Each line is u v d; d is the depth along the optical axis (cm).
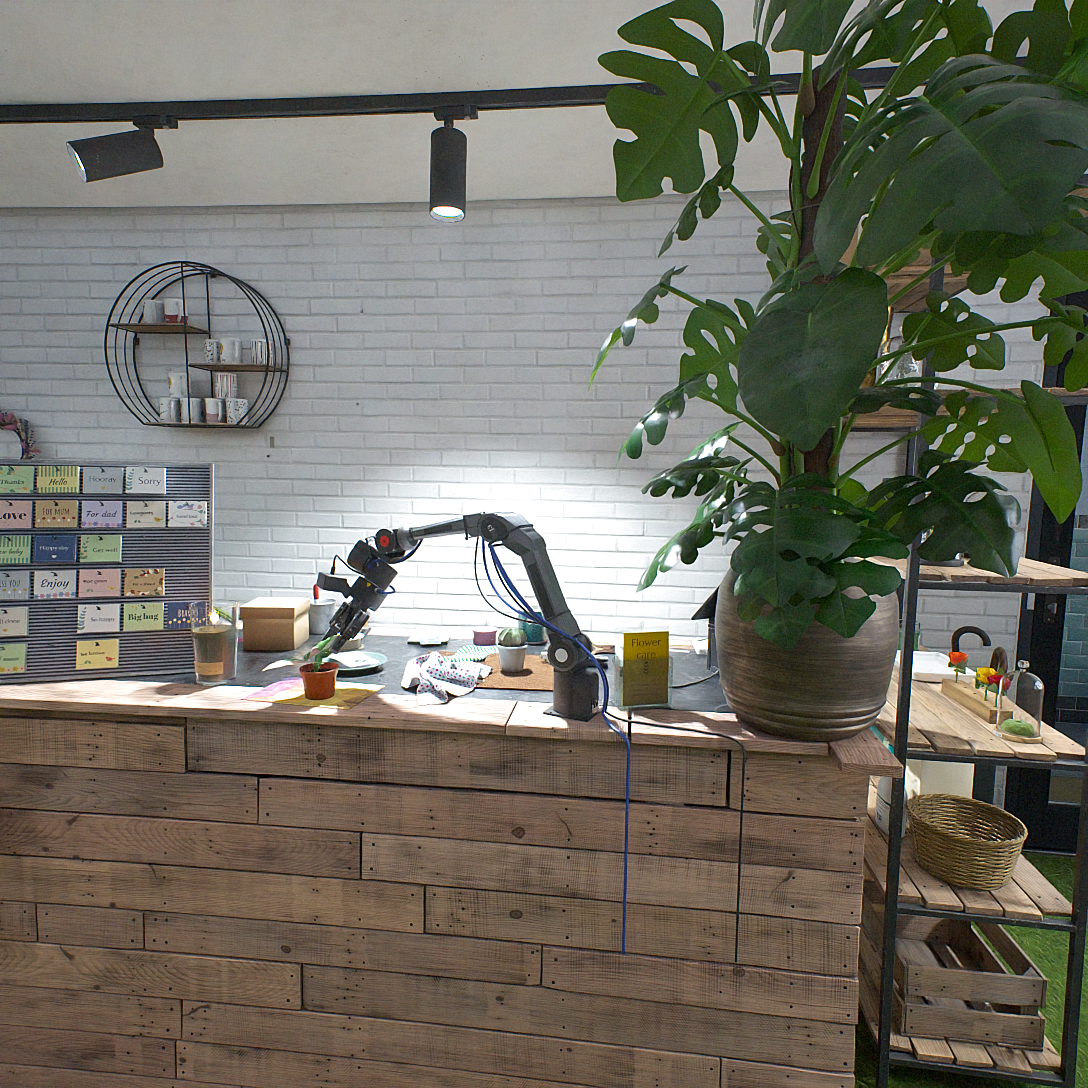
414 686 162.2
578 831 142.8
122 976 159.1
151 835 154.6
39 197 286.7
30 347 305.7
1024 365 259.1
